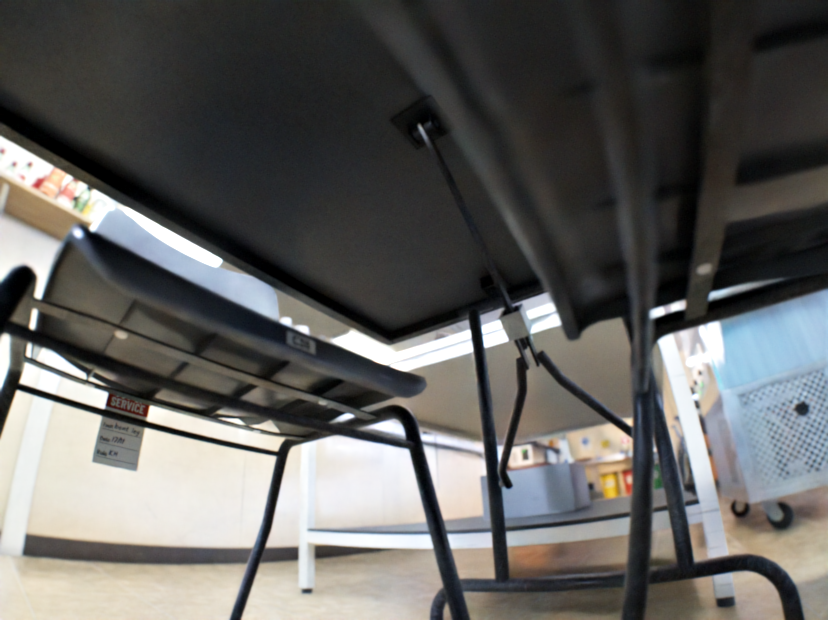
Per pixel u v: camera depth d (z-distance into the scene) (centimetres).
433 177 53.9
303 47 36.0
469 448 380.2
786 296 27.4
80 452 126.0
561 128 17.8
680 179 19.9
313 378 48.2
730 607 50.6
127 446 52.4
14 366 35.9
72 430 126.3
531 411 198.5
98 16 28.7
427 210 59.9
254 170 50.8
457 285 79.4
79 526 114.8
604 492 671.5
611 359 135.6
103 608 64.9
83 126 39.9
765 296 28.3
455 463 372.3
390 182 54.5
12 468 102.2
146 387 46.4
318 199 56.7
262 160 49.4
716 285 30.8
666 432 49.0
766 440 110.2
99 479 128.6
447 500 339.0
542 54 14.4
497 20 13.2
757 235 23.3
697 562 39.4
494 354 124.0
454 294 82.5
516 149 18.4
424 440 323.5
